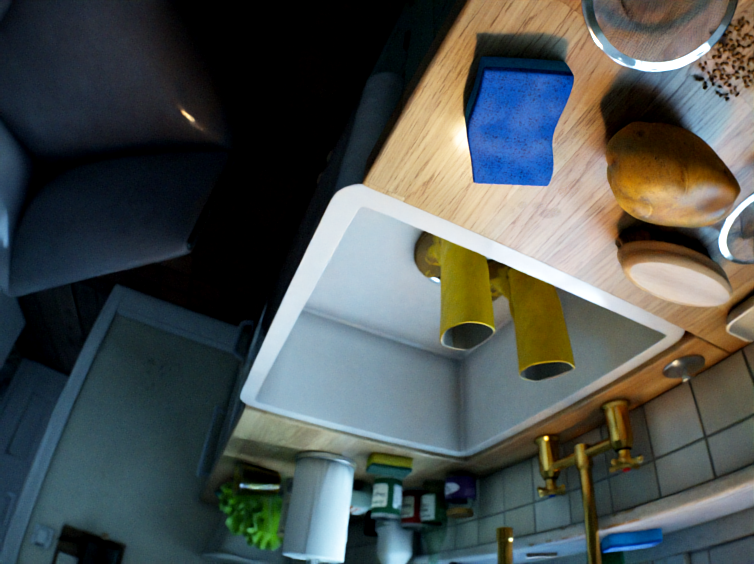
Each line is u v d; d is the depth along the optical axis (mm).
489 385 944
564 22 275
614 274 462
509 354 915
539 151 328
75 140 851
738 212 346
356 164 439
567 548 802
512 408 842
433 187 397
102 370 1845
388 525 1160
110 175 832
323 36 1141
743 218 352
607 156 311
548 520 793
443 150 367
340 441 910
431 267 794
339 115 1332
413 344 1058
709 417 568
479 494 1031
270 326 612
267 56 1192
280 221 1691
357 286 911
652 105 312
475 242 458
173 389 1960
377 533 1190
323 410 868
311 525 870
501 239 438
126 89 770
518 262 475
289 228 1716
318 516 884
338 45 1160
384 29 1117
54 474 1493
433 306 942
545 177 345
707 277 384
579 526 692
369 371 967
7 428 2648
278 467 1122
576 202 394
